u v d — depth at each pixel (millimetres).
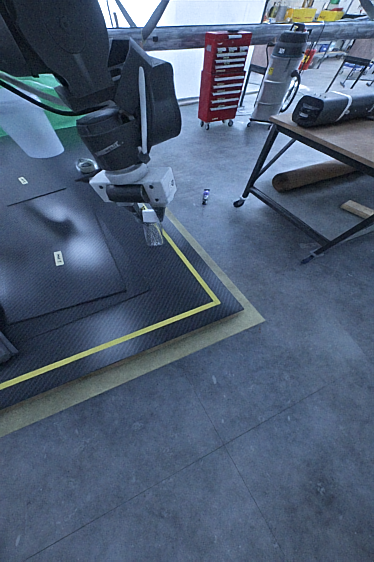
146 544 802
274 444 982
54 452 957
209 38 2238
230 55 2359
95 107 181
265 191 1709
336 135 1067
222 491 889
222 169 2473
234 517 845
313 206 1597
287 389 1118
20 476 909
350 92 1050
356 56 3485
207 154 2692
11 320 356
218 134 3066
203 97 2780
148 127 190
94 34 122
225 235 1811
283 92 2732
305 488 897
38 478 906
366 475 923
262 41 2666
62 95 153
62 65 127
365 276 1567
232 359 1206
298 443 985
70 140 794
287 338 1282
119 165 212
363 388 1125
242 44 2326
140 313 376
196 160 2596
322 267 1613
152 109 170
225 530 825
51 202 566
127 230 504
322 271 1590
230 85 2631
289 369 1177
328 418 1044
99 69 136
